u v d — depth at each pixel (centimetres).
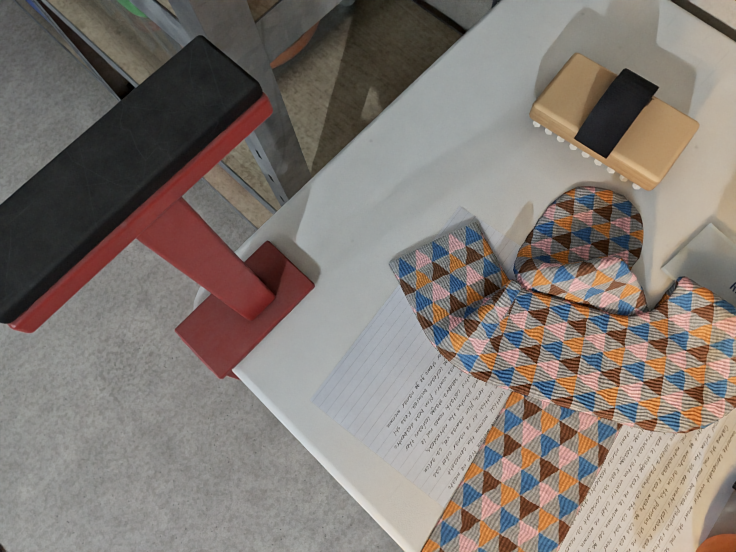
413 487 40.5
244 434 116.4
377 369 43.2
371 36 81.5
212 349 43.7
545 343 42.2
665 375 40.8
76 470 116.4
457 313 43.5
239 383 119.7
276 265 45.4
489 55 51.0
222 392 119.3
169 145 22.6
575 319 42.6
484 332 41.3
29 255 21.5
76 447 117.8
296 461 114.2
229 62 23.6
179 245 28.3
